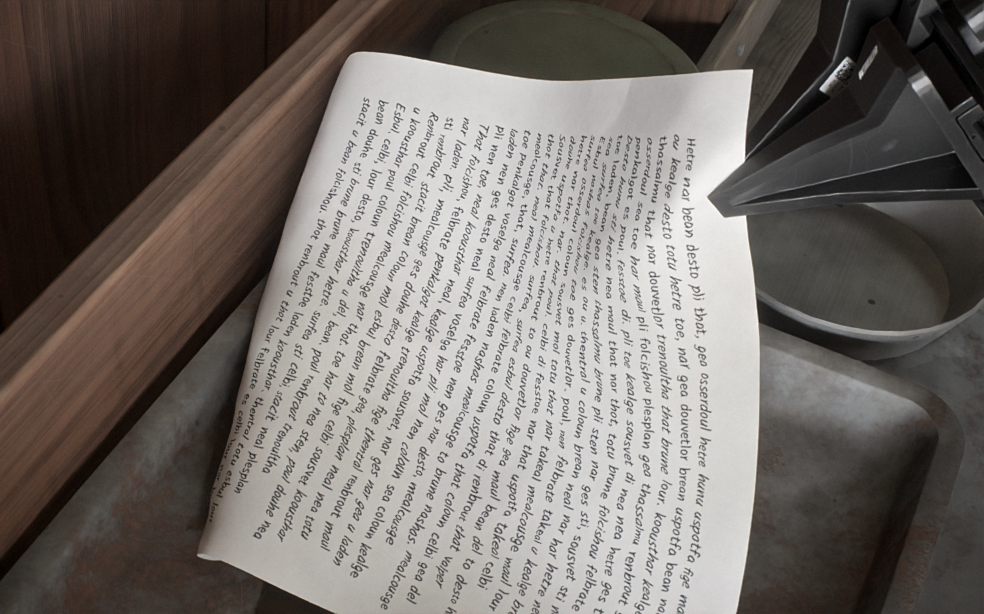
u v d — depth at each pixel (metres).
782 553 0.563
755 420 0.489
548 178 0.553
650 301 0.497
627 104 0.510
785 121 0.466
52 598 0.500
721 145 0.469
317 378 0.552
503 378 0.553
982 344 0.664
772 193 0.474
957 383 0.644
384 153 0.586
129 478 0.529
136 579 0.525
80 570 0.512
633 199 0.497
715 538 0.497
